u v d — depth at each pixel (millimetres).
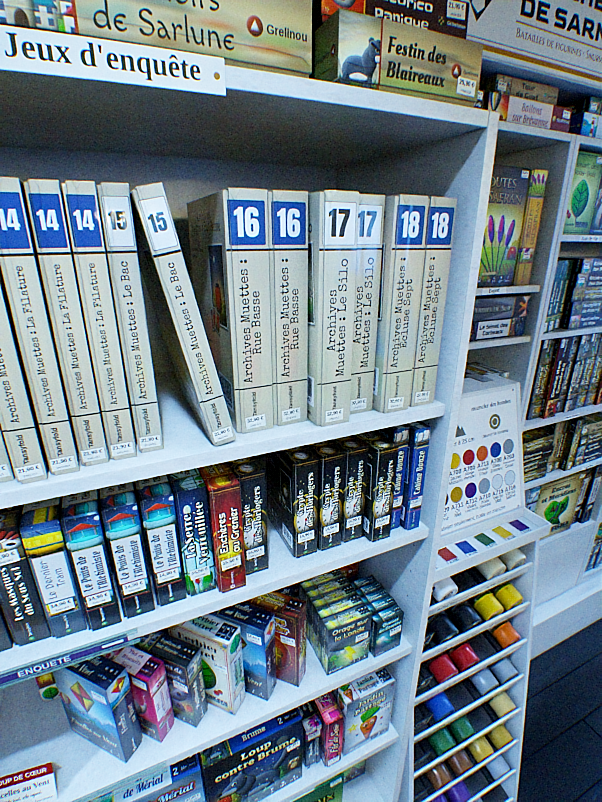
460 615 1117
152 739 711
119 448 504
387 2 464
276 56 410
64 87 388
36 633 543
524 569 1166
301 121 513
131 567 559
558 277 1315
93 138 591
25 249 394
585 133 1165
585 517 1927
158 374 831
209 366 502
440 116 500
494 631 1224
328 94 438
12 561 498
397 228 550
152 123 518
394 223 547
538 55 994
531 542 1169
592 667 1951
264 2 390
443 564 1002
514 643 1226
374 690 912
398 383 637
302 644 780
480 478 1107
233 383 553
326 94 437
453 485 1070
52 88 390
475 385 1122
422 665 1166
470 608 1127
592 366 1593
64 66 340
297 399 600
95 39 342
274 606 755
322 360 564
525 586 1210
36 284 407
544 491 1706
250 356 546
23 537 492
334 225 508
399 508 756
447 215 580
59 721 735
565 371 1530
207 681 744
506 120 1045
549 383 1500
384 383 628
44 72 336
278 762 852
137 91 403
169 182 740
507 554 1152
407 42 456
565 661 1981
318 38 461
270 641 741
